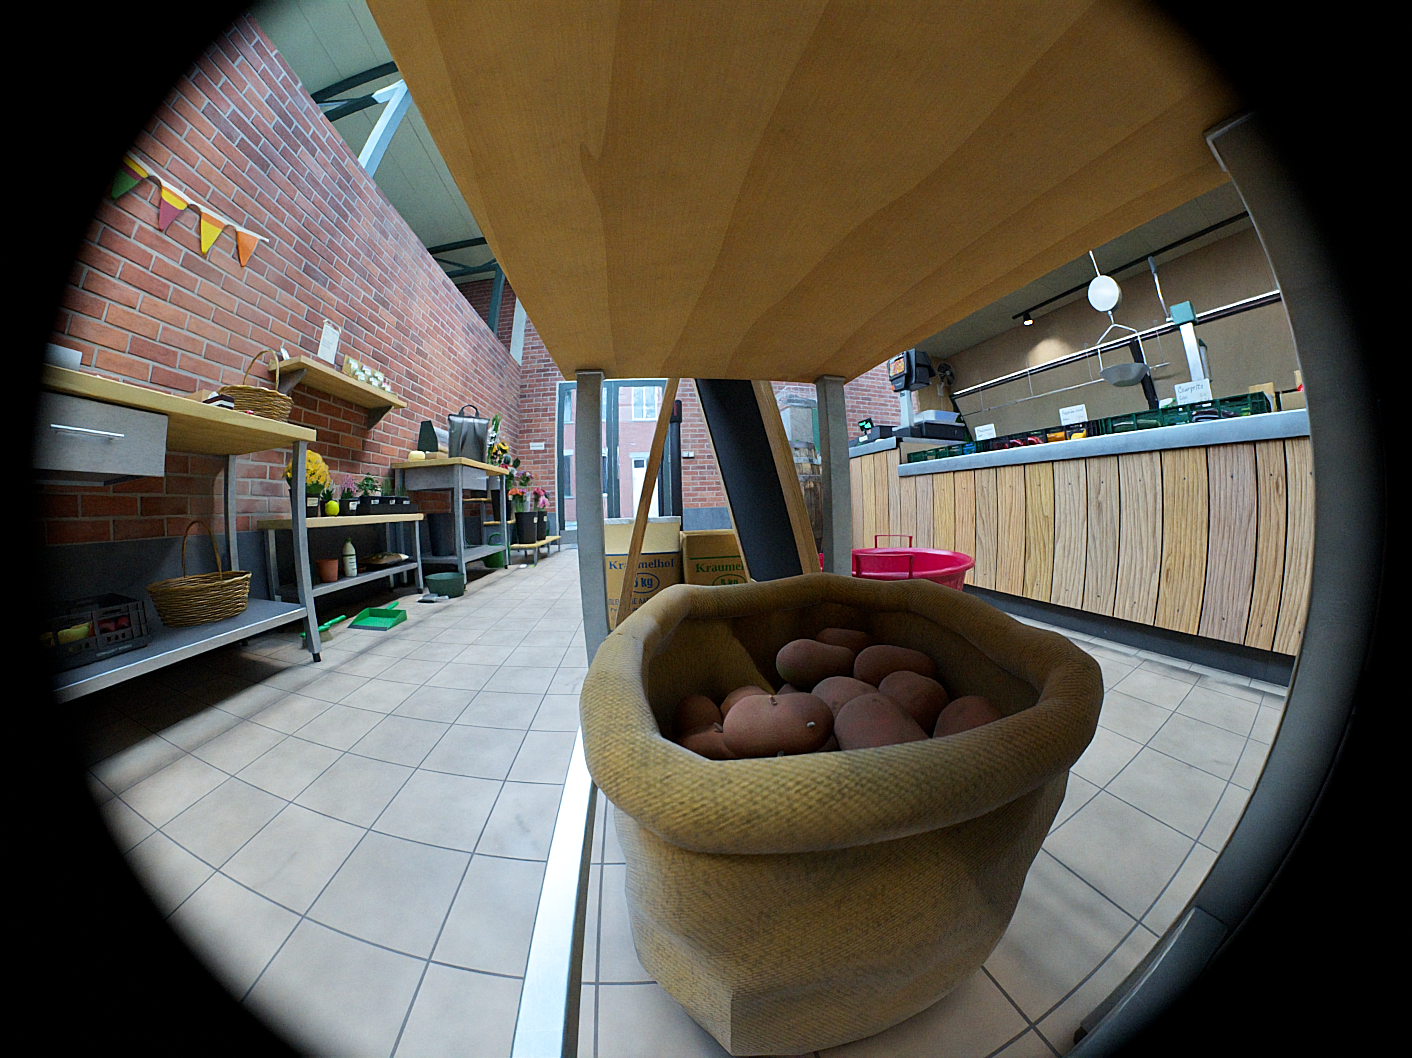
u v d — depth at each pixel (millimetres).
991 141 133
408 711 742
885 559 1262
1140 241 1427
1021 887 128
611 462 5525
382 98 1237
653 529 1448
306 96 553
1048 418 3571
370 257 1570
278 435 739
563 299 371
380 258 1676
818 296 387
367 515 1558
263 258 775
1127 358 2220
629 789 136
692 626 494
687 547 1372
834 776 115
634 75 120
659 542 1419
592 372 605
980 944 117
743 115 153
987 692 292
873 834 104
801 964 109
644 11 82
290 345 1100
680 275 346
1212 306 1164
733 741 274
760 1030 111
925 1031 114
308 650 854
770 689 532
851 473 2681
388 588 2018
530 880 348
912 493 2002
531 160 172
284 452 1160
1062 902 191
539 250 276
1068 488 1018
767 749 262
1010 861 130
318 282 1188
